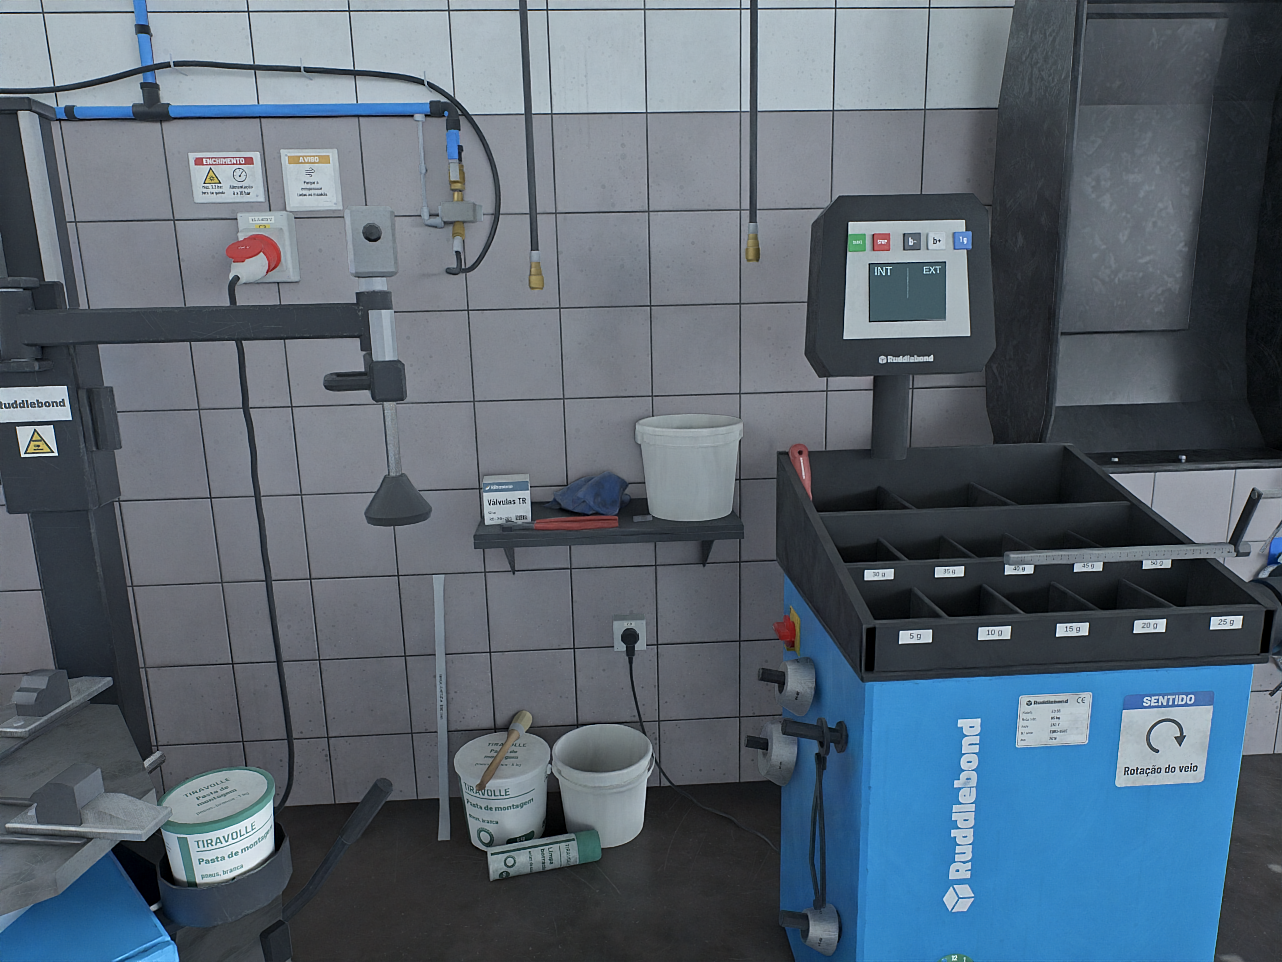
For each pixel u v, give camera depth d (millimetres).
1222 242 1822
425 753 2108
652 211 1872
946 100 1859
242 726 2065
